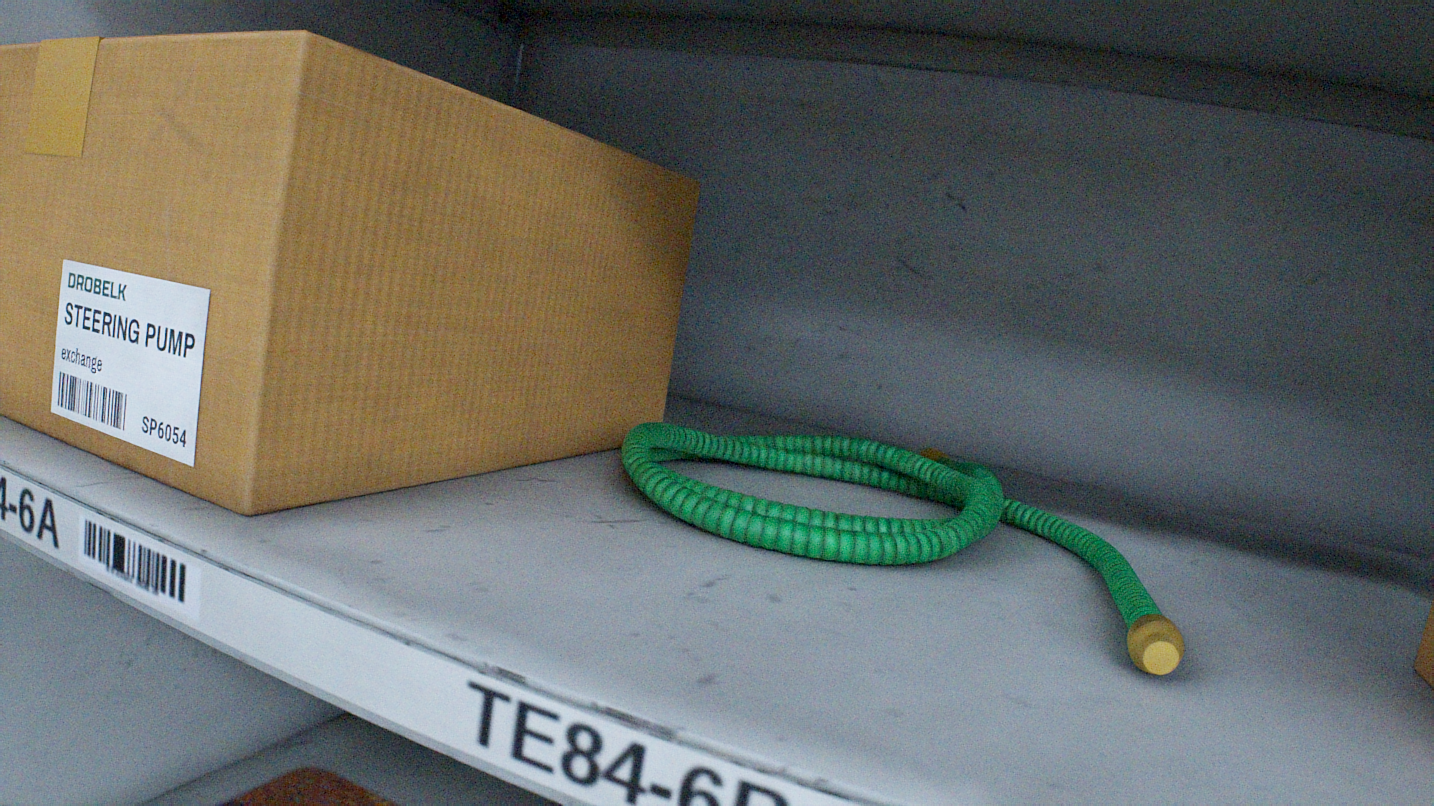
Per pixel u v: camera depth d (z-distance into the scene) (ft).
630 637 0.923
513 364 1.513
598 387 1.782
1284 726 0.906
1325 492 2.258
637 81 2.953
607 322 1.764
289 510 1.131
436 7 2.685
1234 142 2.304
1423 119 2.068
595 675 0.820
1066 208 2.486
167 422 1.114
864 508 1.721
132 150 1.131
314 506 1.167
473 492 1.379
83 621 1.987
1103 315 2.463
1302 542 2.086
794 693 0.849
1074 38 2.324
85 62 1.172
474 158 1.318
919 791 0.694
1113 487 2.474
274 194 1.024
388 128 1.152
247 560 0.936
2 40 1.566
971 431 2.616
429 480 1.374
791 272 2.794
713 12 2.720
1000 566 1.440
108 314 1.158
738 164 2.839
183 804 2.248
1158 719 0.893
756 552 1.310
